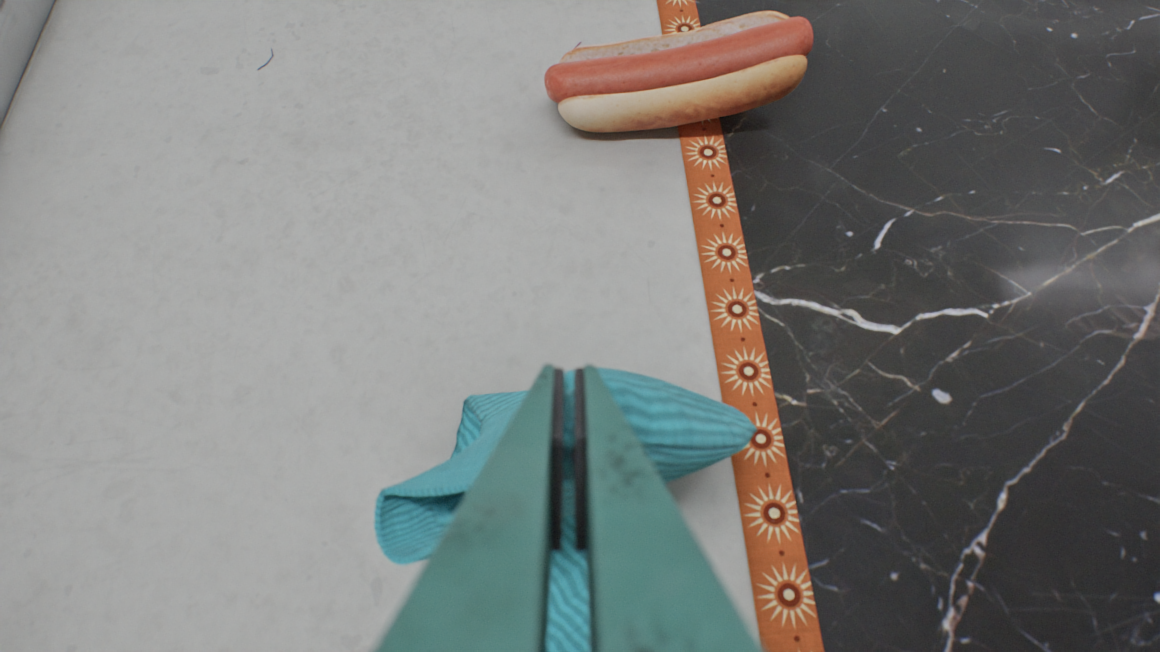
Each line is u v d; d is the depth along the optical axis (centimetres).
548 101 39.0
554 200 35.9
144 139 38.5
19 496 29.5
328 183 36.8
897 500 28.4
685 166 36.6
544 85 39.6
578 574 27.1
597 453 11.2
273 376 31.8
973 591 26.8
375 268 34.3
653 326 32.5
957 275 33.2
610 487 10.2
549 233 35.0
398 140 38.0
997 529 27.8
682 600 7.8
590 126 36.4
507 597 7.9
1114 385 30.4
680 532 9.1
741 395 30.8
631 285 33.5
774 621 26.6
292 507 29.0
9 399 31.5
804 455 29.4
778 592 27.0
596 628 8.1
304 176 37.0
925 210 34.9
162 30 42.5
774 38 33.9
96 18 43.2
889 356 31.3
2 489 29.6
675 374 31.4
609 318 32.8
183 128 38.8
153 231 35.6
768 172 36.2
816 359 31.3
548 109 38.8
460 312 33.1
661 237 34.7
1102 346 31.3
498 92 39.4
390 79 40.1
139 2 43.8
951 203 35.1
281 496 29.3
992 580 26.9
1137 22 40.8
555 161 37.1
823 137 37.2
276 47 41.6
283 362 32.1
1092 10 41.3
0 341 32.9
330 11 42.9
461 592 7.9
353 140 38.1
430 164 37.2
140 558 28.2
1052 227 34.3
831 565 27.3
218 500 29.2
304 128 38.6
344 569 27.9
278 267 34.4
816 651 26.1
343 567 27.9
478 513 9.5
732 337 32.1
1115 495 28.3
